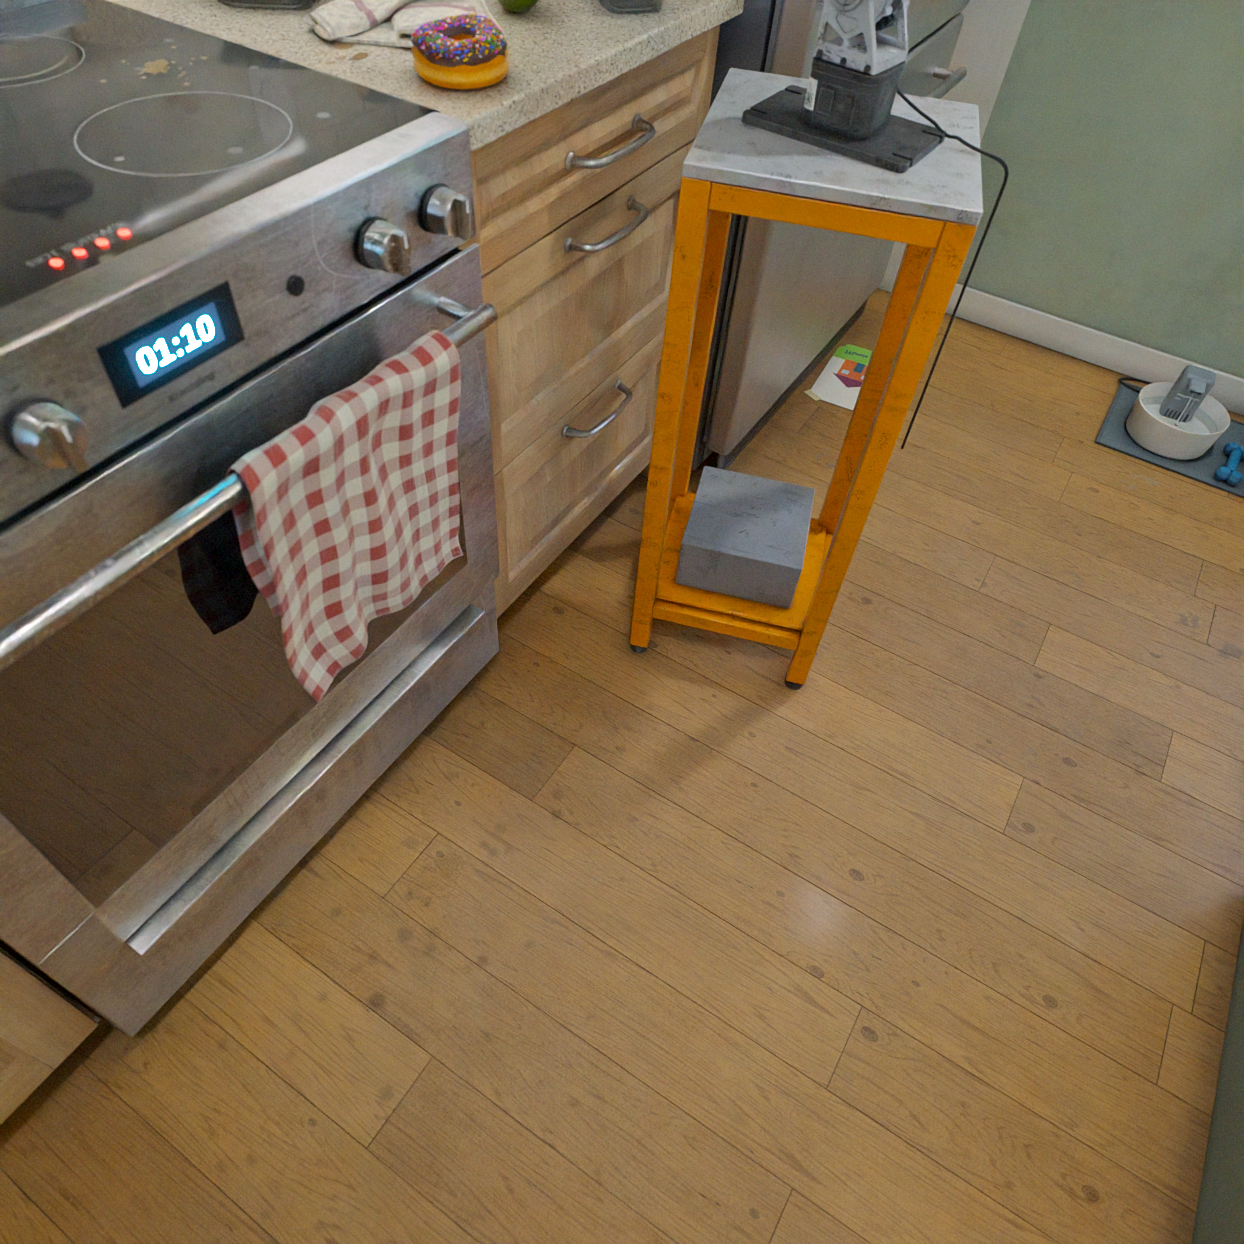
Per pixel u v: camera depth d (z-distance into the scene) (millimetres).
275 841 1171
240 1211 1044
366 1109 1120
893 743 1523
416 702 1338
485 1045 1176
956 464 2030
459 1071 1154
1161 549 1881
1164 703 1612
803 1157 1112
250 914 1271
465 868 1334
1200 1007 1260
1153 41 1867
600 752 1479
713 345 1678
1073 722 1573
